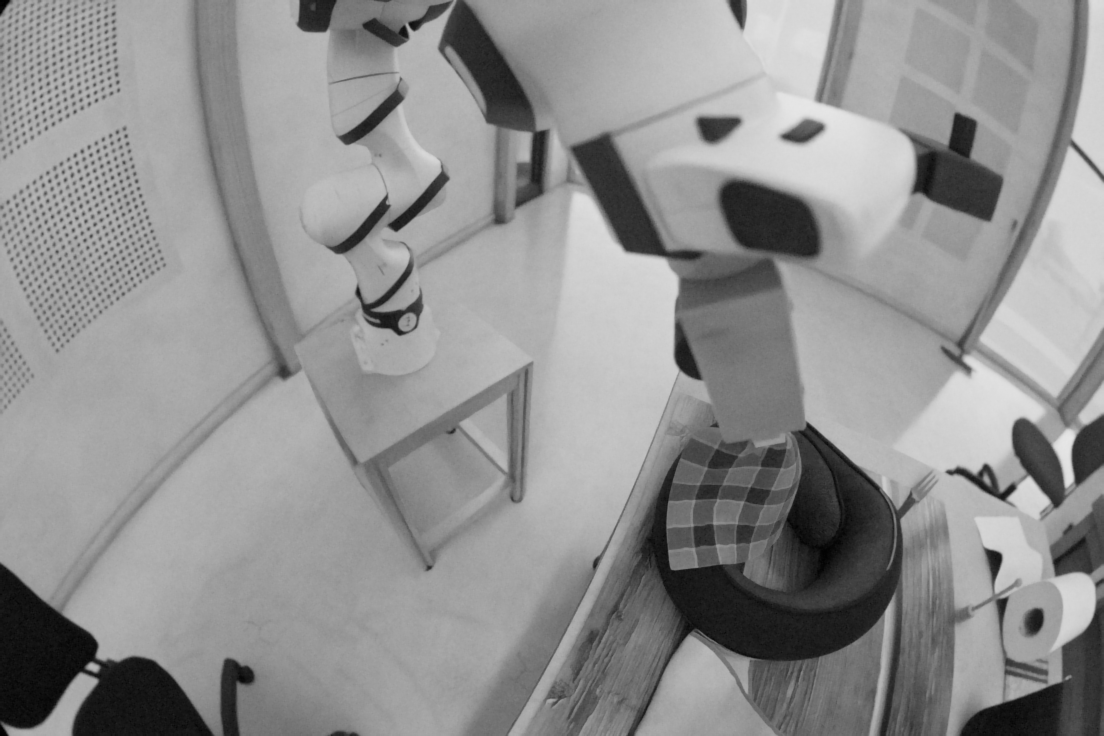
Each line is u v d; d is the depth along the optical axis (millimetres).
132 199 635
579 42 92
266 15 706
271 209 1153
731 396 172
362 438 625
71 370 565
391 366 727
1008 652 187
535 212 2837
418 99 1550
